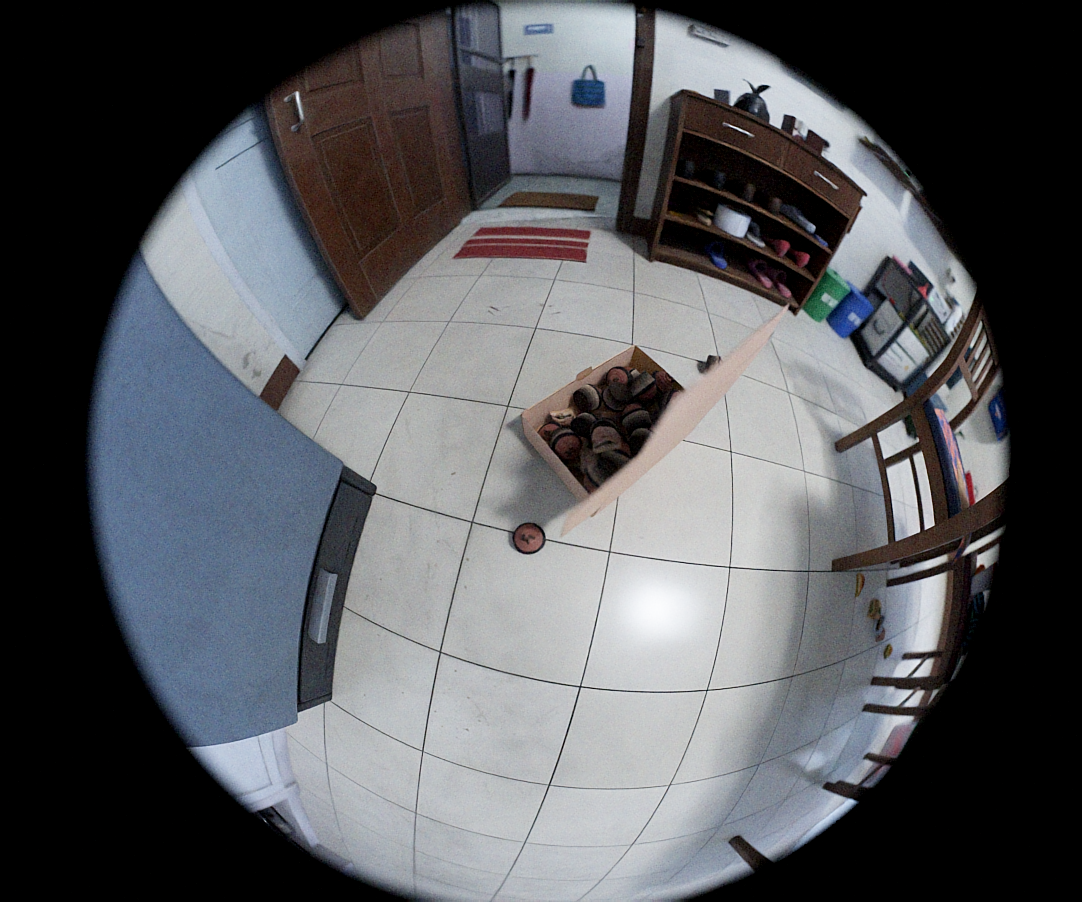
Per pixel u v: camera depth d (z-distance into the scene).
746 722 0.371
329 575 0.418
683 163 0.566
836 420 0.705
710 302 0.914
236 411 0.207
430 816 0.258
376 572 0.547
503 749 0.390
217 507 0.185
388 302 0.931
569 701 0.443
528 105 1.061
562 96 0.963
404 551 0.569
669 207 0.844
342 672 0.438
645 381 0.579
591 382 0.677
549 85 0.851
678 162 0.601
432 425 0.693
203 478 0.161
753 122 0.253
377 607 0.515
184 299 0.200
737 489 0.616
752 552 0.552
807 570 0.518
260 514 0.264
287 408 0.742
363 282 0.795
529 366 0.762
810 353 0.840
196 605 0.118
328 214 0.485
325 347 0.852
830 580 0.495
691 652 0.473
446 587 0.541
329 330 0.895
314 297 0.765
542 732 0.411
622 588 0.539
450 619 0.514
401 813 0.244
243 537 0.229
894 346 0.630
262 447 0.261
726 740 0.357
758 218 0.785
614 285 0.927
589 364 0.764
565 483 0.617
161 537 0.083
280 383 0.728
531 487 0.628
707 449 0.660
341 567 0.491
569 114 1.148
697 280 0.979
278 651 0.256
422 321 0.862
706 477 0.631
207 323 0.330
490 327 0.832
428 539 0.581
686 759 0.349
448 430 0.687
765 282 0.893
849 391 0.771
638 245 1.090
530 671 0.472
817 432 0.683
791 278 0.905
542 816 0.289
